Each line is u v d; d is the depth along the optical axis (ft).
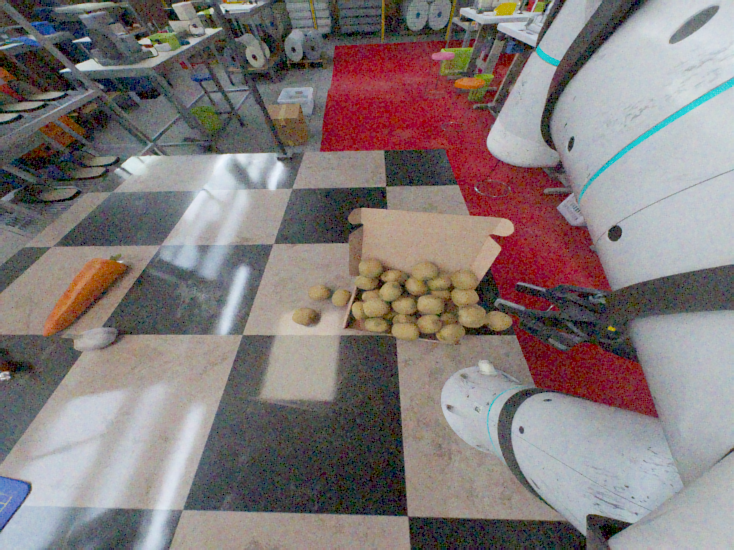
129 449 1.048
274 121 6.705
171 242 1.831
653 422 0.434
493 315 1.268
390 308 1.290
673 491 0.333
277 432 1.068
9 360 1.309
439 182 2.197
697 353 0.170
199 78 7.635
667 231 0.190
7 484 0.983
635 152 0.218
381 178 2.268
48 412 1.147
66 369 1.269
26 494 0.964
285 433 1.064
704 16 0.184
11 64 7.753
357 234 1.152
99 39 4.498
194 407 1.139
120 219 2.022
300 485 0.957
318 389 1.169
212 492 0.953
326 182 2.257
